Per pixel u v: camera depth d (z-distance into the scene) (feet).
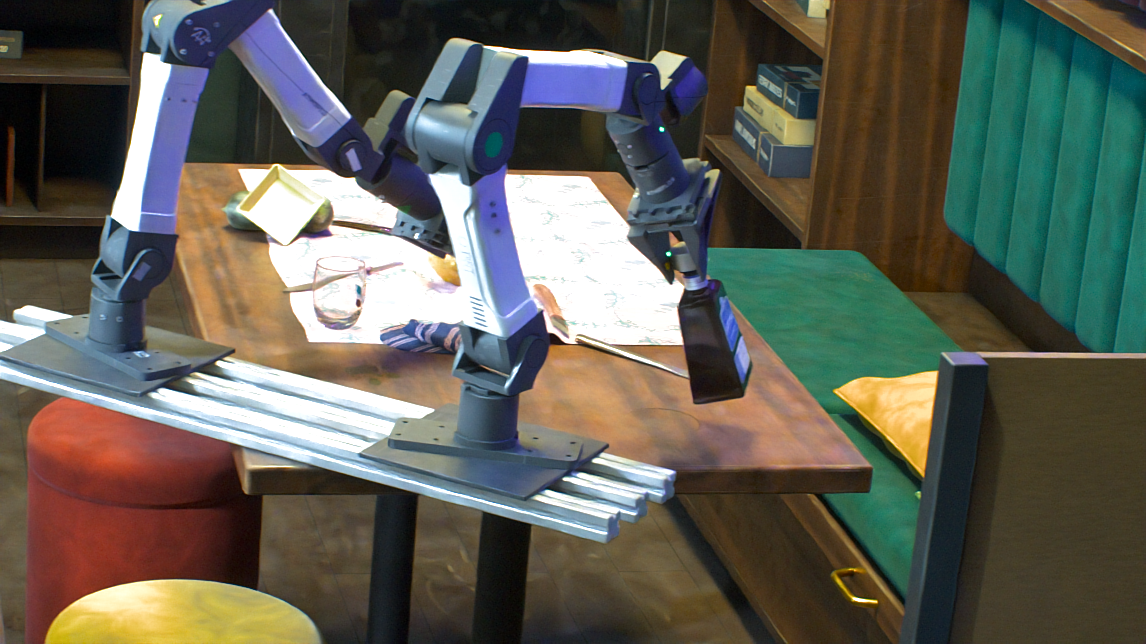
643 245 10.442
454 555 15.713
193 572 12.877
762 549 14.632
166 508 12.728
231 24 10.346
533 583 15.445
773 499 14.469
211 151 20.080
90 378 10.387
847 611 13.358
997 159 15.875
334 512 16.141
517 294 9.847
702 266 10.470
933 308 16.615
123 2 20.298
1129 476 7.402
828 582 13.628
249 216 12.559
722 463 10.480
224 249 12.414
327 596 15.036
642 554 15.961
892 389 13.537
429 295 11.997
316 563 15.435
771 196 17.597
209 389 10.487
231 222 12.655
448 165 9.595
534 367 9.954
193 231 12.626
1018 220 15.577
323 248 12.538
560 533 16.147
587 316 11.956
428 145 9.485
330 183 13.527
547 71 9.657
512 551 11.224
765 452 10.627
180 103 10.415
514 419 10.004
